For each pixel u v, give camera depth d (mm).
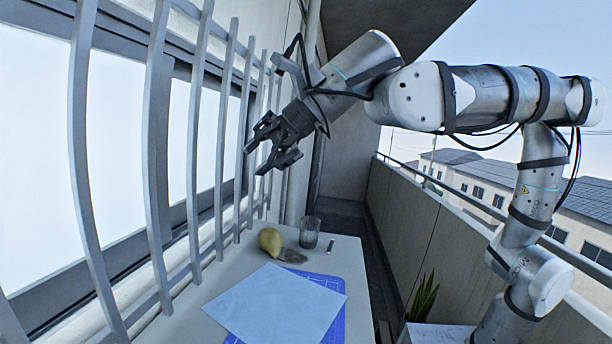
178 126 478
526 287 329
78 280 216
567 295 384
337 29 1956
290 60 313
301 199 2331
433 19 1411
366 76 357
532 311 313
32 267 160
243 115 548
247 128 844
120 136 289
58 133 189
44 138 172
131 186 326
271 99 736
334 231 3140
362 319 418
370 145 4488
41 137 168
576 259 380
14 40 118
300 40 290
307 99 395
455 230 1076
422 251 1455
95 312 221
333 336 366
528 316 315
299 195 2146
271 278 527
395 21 1595
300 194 2204
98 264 189
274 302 444
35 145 163
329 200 4608
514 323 336
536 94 247
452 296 944
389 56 349
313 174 2870
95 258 185
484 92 255
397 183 2437
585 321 296
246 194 848
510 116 264
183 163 520
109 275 272
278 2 755
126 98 286
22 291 142
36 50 141
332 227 3273
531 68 259
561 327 351
